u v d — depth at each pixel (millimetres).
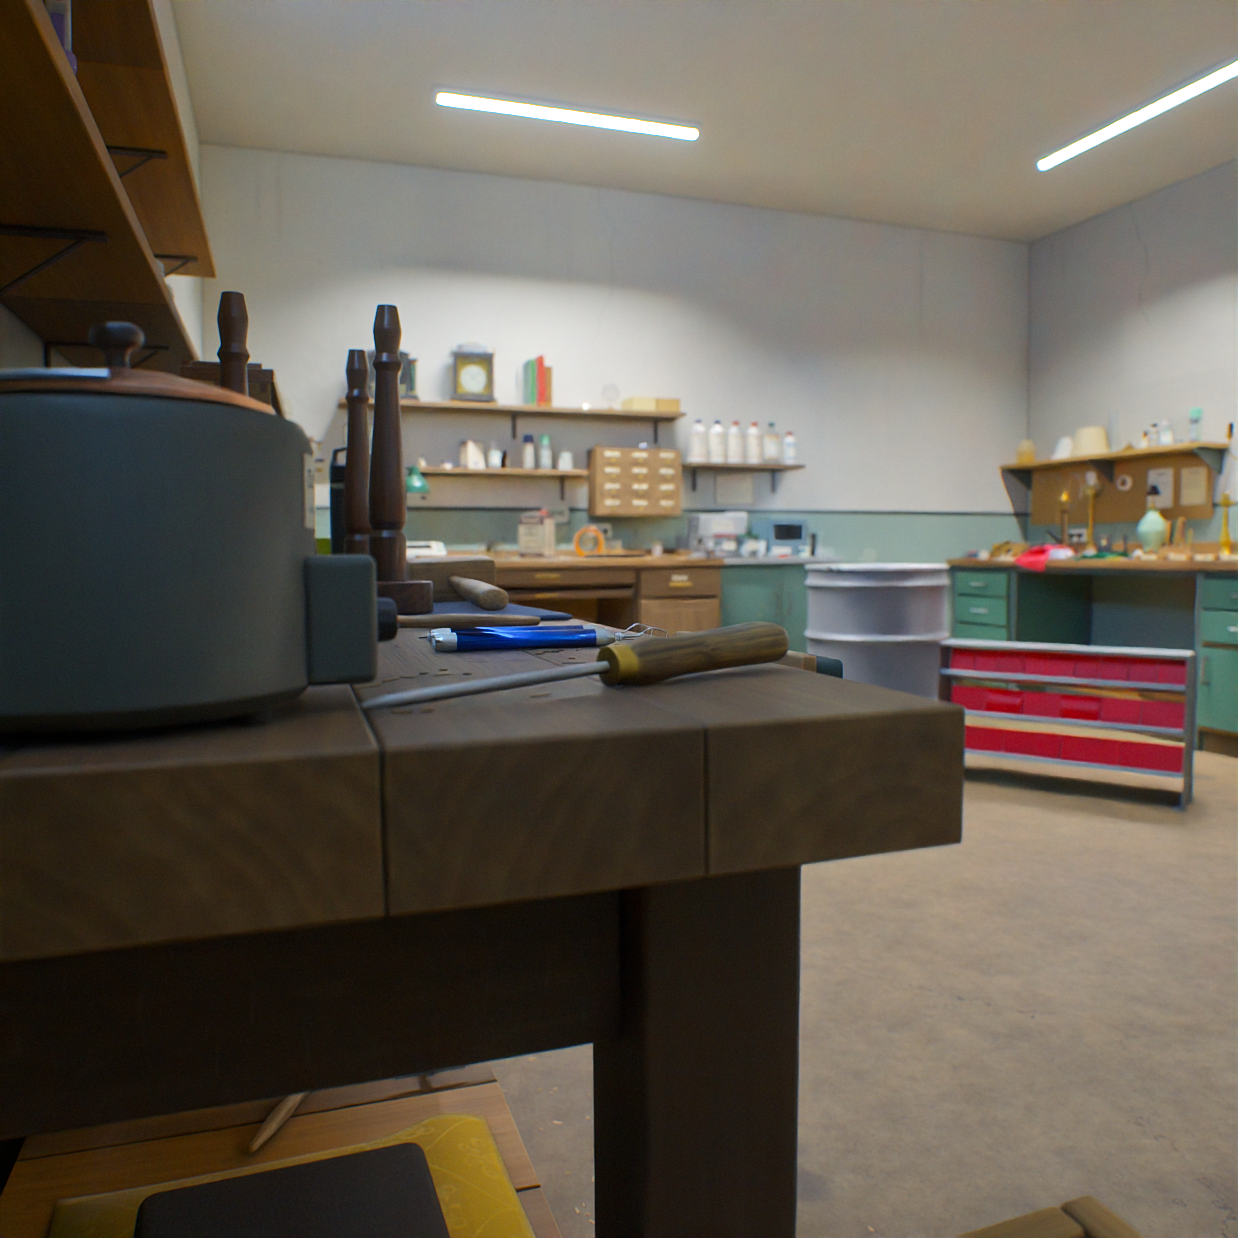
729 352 5422
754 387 5485
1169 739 4637
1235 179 4688
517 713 422
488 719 407
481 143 4553
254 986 437
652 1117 477
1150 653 3389
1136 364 5313
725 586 4886
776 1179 504
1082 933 2296
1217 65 3749
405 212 4799
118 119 1422
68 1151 1112
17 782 311
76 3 1111
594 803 377
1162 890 2575
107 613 342
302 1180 962
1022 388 6102
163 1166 1087
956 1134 1503
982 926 2353
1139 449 5032
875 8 3402
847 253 5630
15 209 926
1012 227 5763
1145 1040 1780
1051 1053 1744
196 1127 1166
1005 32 3552
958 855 2910
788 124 4365
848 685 500
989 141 4534
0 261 1089
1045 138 4491
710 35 3593
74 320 1374
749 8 3407
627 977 494
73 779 316
